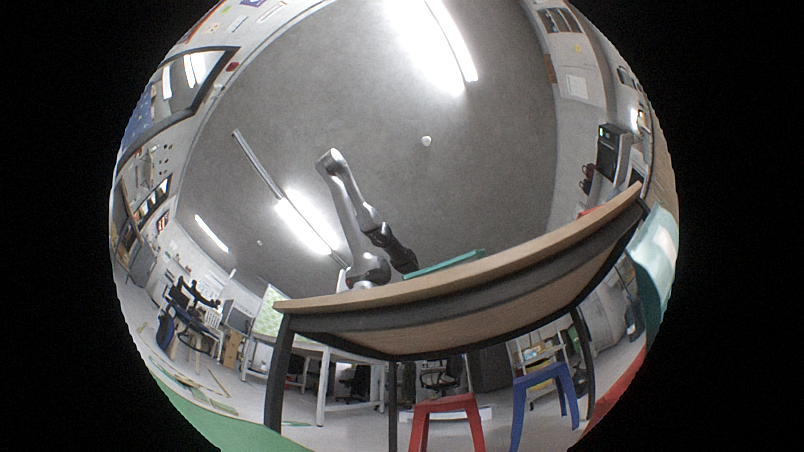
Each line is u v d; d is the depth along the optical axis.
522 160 1.800
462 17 0.741
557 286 0.294
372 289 0.272
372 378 2.325
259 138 1.582
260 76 1.068
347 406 1.053
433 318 0.225
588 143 0.965
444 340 0.500
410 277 0.351
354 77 1.277
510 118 1.471
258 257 3.140
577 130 1.056
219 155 1.601
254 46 0.693
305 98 1.368
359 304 0.273
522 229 2.607
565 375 0.279
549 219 2.414
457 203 2.278
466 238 2.724
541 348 0.990
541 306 0.383
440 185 2.104
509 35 0.764
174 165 1.093
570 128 1.163
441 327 0.379
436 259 3.067
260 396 0.872
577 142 1.151
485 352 2.358
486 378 1.992
